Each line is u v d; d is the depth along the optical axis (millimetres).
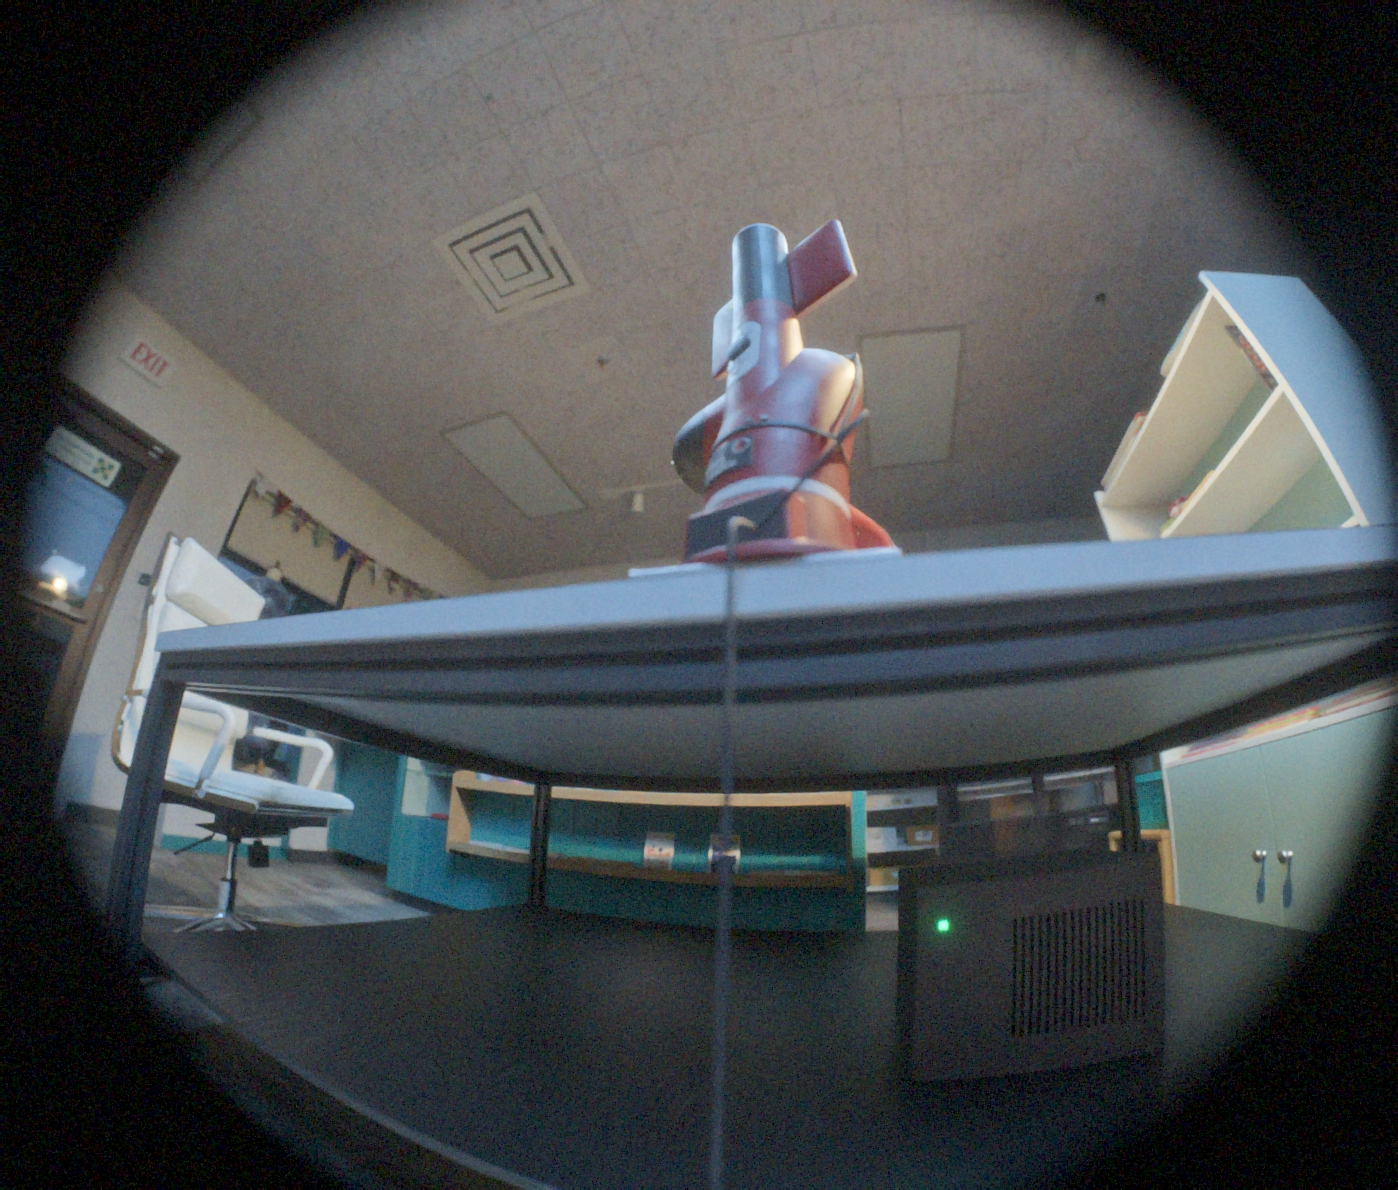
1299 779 674
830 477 445
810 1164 287
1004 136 1401
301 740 1265
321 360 2478
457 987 646
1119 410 2680
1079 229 1692
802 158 1630
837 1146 310
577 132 1523
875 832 3082
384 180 1582
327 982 530
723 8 1101
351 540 3538
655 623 360
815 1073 458
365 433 3133
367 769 2619
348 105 1247
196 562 1000
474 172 1630
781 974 874
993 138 1420
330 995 493
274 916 1276
